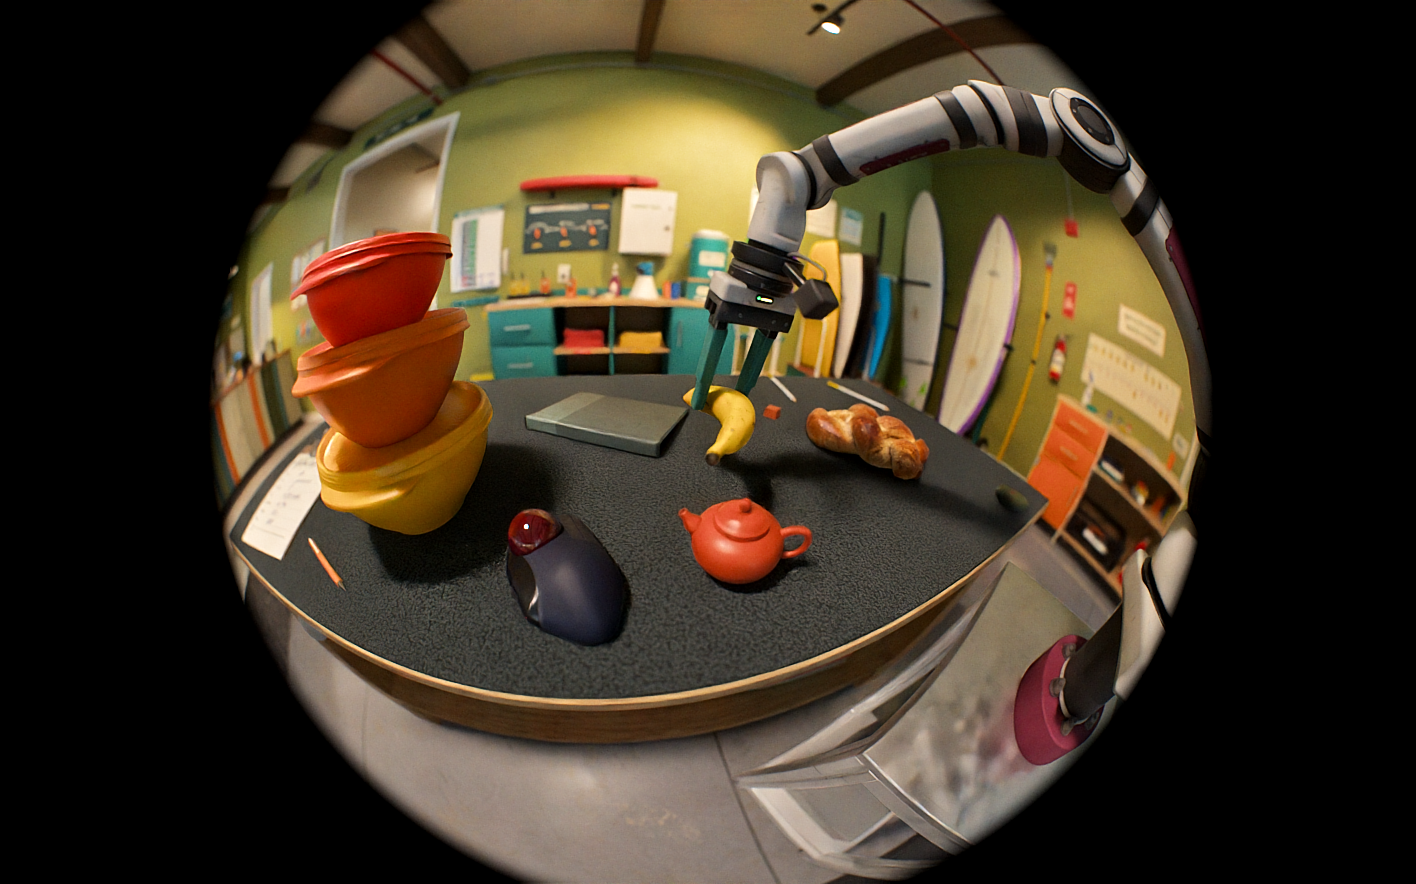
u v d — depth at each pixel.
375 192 1.276
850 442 0.453
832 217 2.254
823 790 0.273
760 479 0.406
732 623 0.215
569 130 1.470
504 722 0.337
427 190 2.273
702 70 1.376
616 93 1.401
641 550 0.278
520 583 0.191
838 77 1.326
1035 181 1.037
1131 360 0.630
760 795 0.322
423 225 2.506
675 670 0.173
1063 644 0.107
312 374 0.090
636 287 1.871
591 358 2.279
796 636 0.203
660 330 2.332
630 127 1.586
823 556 0.286
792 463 0.448
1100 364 0.953
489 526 0.265
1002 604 0.232
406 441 0.198
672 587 0.243
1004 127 0.069
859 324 2.231
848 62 1.100
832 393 0.774
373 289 0.123
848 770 0.139
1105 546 0.651
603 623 0.181
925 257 2.252
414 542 0.211
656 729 0.424
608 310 2.163
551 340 1.757
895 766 0.102
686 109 1.599
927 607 0.227
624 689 0.153
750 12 0.733
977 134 0.092
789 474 0.421
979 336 1.877
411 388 0.175
